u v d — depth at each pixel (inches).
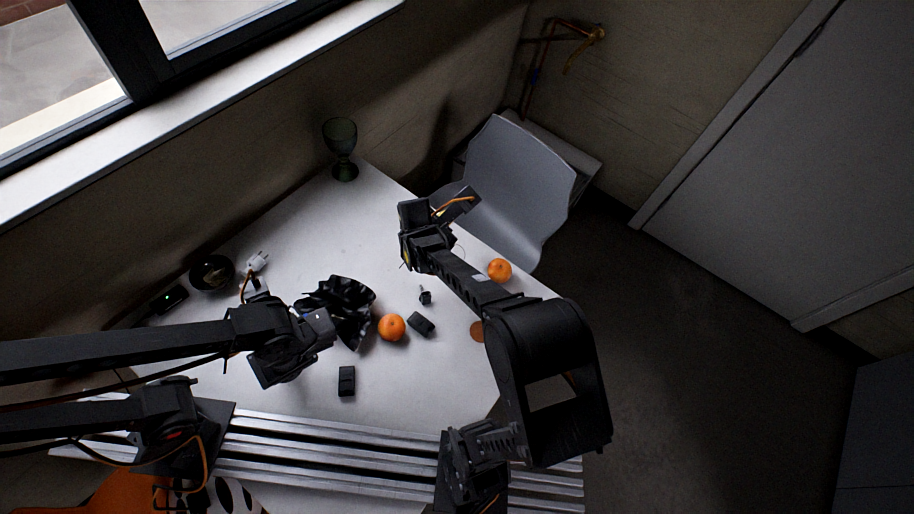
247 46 36.68
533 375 14.36
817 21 49.09
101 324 36.73
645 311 76.22
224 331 22.22
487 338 15.84
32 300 30.50
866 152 54.71
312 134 44.72
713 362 72.49
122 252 34.26
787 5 50.14
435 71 57.73
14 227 26.85
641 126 71.18
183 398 26.56
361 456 32.09
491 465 26.53
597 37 64.80
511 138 53.22
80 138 30.22
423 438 33.22
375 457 32.14
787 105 56.66
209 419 30.31
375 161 58.66
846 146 55.60
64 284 31.79
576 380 16.23
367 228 44.28
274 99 37.84
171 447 27.54
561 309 15.05
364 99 48.51
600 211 87.41
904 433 58.62
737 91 58.72
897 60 47.54
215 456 30.79
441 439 33.11
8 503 40.04
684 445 64.69
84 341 17.98
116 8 27.50
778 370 73.10
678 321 75.92
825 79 52.48
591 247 82.32
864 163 55.60
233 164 38.35
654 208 79.65
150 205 33.85
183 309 37.60
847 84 51.51
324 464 32.56
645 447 63.88
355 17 41.78
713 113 62.91
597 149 79.49
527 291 42.53
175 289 37.38
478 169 59.35
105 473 49.77
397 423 34.69
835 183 59.14
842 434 68.44
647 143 72.50
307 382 35.57
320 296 38.41
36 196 27.39
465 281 21.13
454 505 29.86
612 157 78.61
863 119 52.73
